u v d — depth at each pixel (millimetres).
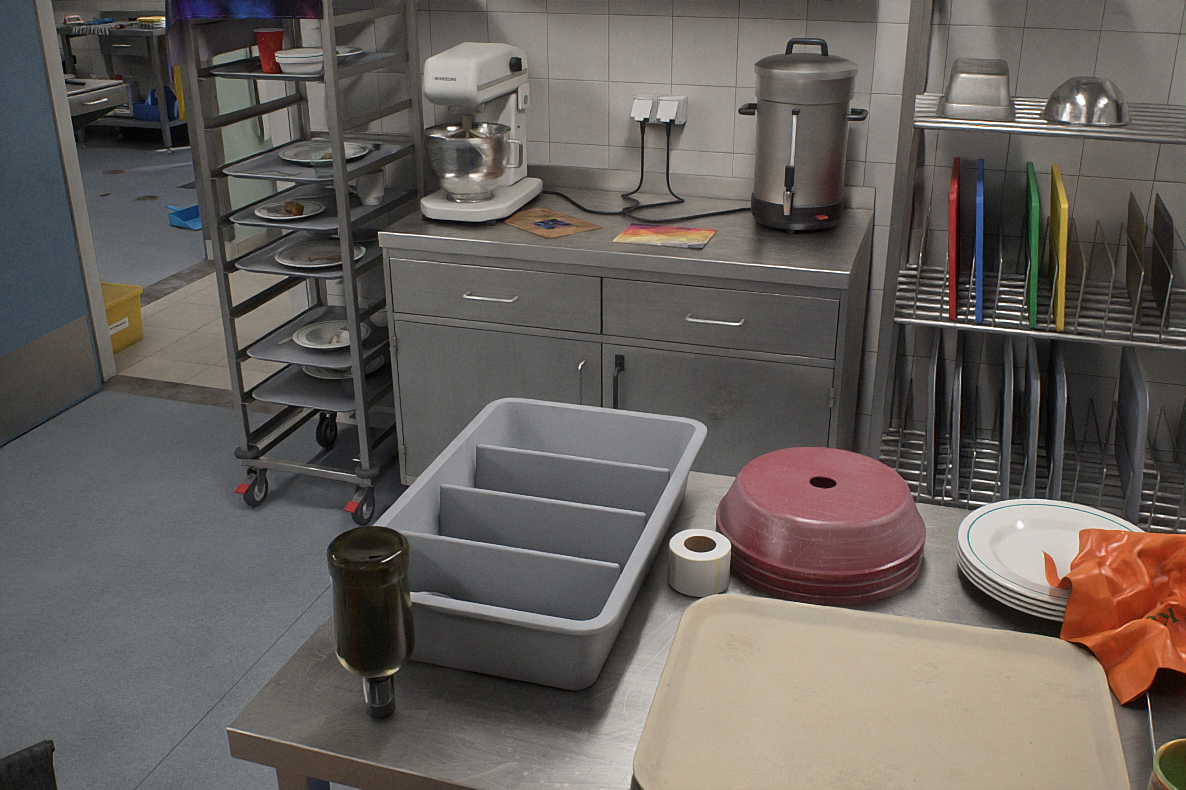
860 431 3350
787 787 1072
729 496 1457
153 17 7970
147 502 3408
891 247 2622
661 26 3079
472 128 3058
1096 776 1079
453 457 1513
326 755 1129
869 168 3053
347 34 3368
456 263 2879
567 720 1171
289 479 3541
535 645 1194
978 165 2850
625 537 1397
